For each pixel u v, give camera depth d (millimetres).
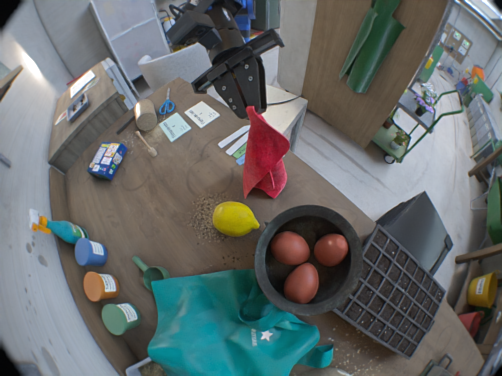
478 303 462
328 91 1330
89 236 398
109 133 570
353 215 417
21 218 187
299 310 220
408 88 1082
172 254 387
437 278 969
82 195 457
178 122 557
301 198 440
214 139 521
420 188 1342
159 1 1394
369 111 1161
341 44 917
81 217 423
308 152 1509
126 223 418
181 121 558
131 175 481
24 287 105
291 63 1409
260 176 275
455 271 950
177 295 320
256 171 274
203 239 403
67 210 424
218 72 208
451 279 927
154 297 342
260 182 329
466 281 698
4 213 120
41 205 302
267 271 311
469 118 1901
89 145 588
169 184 464
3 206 122
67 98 639
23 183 235
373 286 302
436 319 260
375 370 234
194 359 210
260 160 259
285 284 276
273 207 432
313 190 447
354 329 300
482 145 1287
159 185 463
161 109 598
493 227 662
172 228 414
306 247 291
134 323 285
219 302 326
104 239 397
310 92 1484
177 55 1147
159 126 559
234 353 253
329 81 1246
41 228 216
